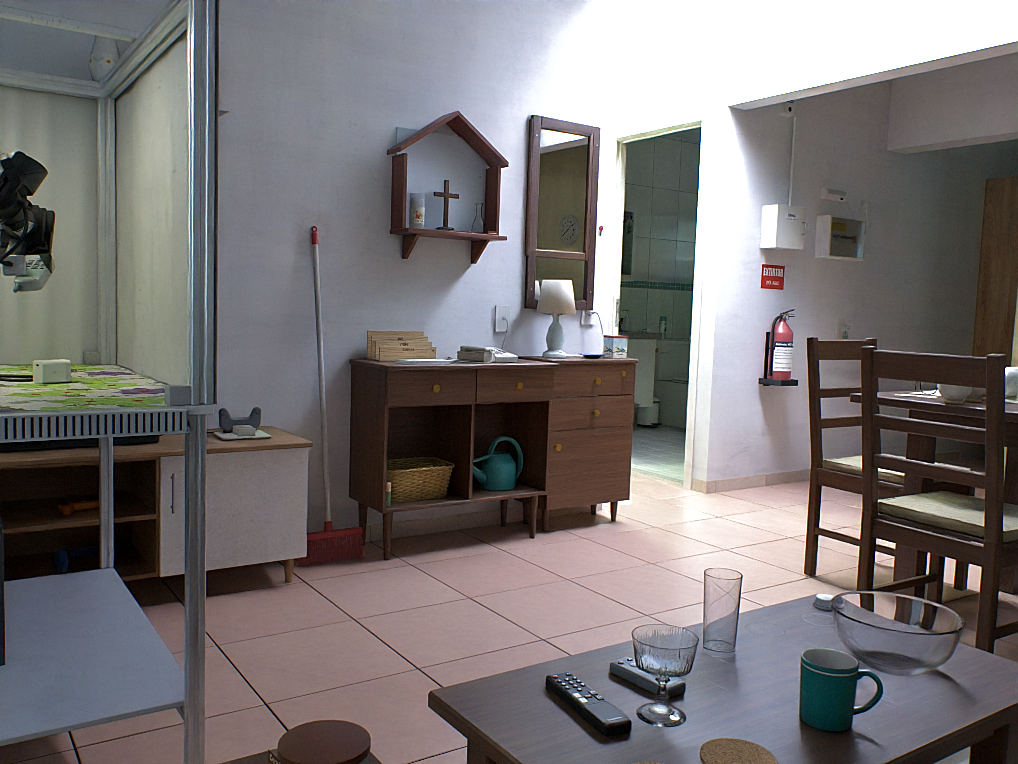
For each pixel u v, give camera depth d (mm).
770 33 4471
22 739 1539
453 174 3745
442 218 3734
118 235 2410
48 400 1609
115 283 2435
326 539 3347
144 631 2030
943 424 2363
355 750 889
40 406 1522
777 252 5063
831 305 5392
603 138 4206
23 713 1617
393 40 3549
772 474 5206
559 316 3958
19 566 2832
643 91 5258
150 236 2098
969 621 2954
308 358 3467
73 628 2034
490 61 3814
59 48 2884
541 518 4191
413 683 2324
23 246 1623
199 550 1652
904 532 2505
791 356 4992
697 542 3852
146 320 2143
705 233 4866
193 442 1627
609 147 4232
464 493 3602
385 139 3568
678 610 2964
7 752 1909
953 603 3137
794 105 4956
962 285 6217
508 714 1258
